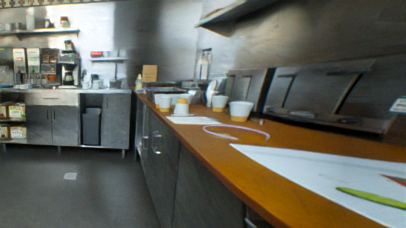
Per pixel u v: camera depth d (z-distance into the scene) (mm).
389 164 693
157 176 1371
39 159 2716
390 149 796
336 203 495
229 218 591
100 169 2427
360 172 631
